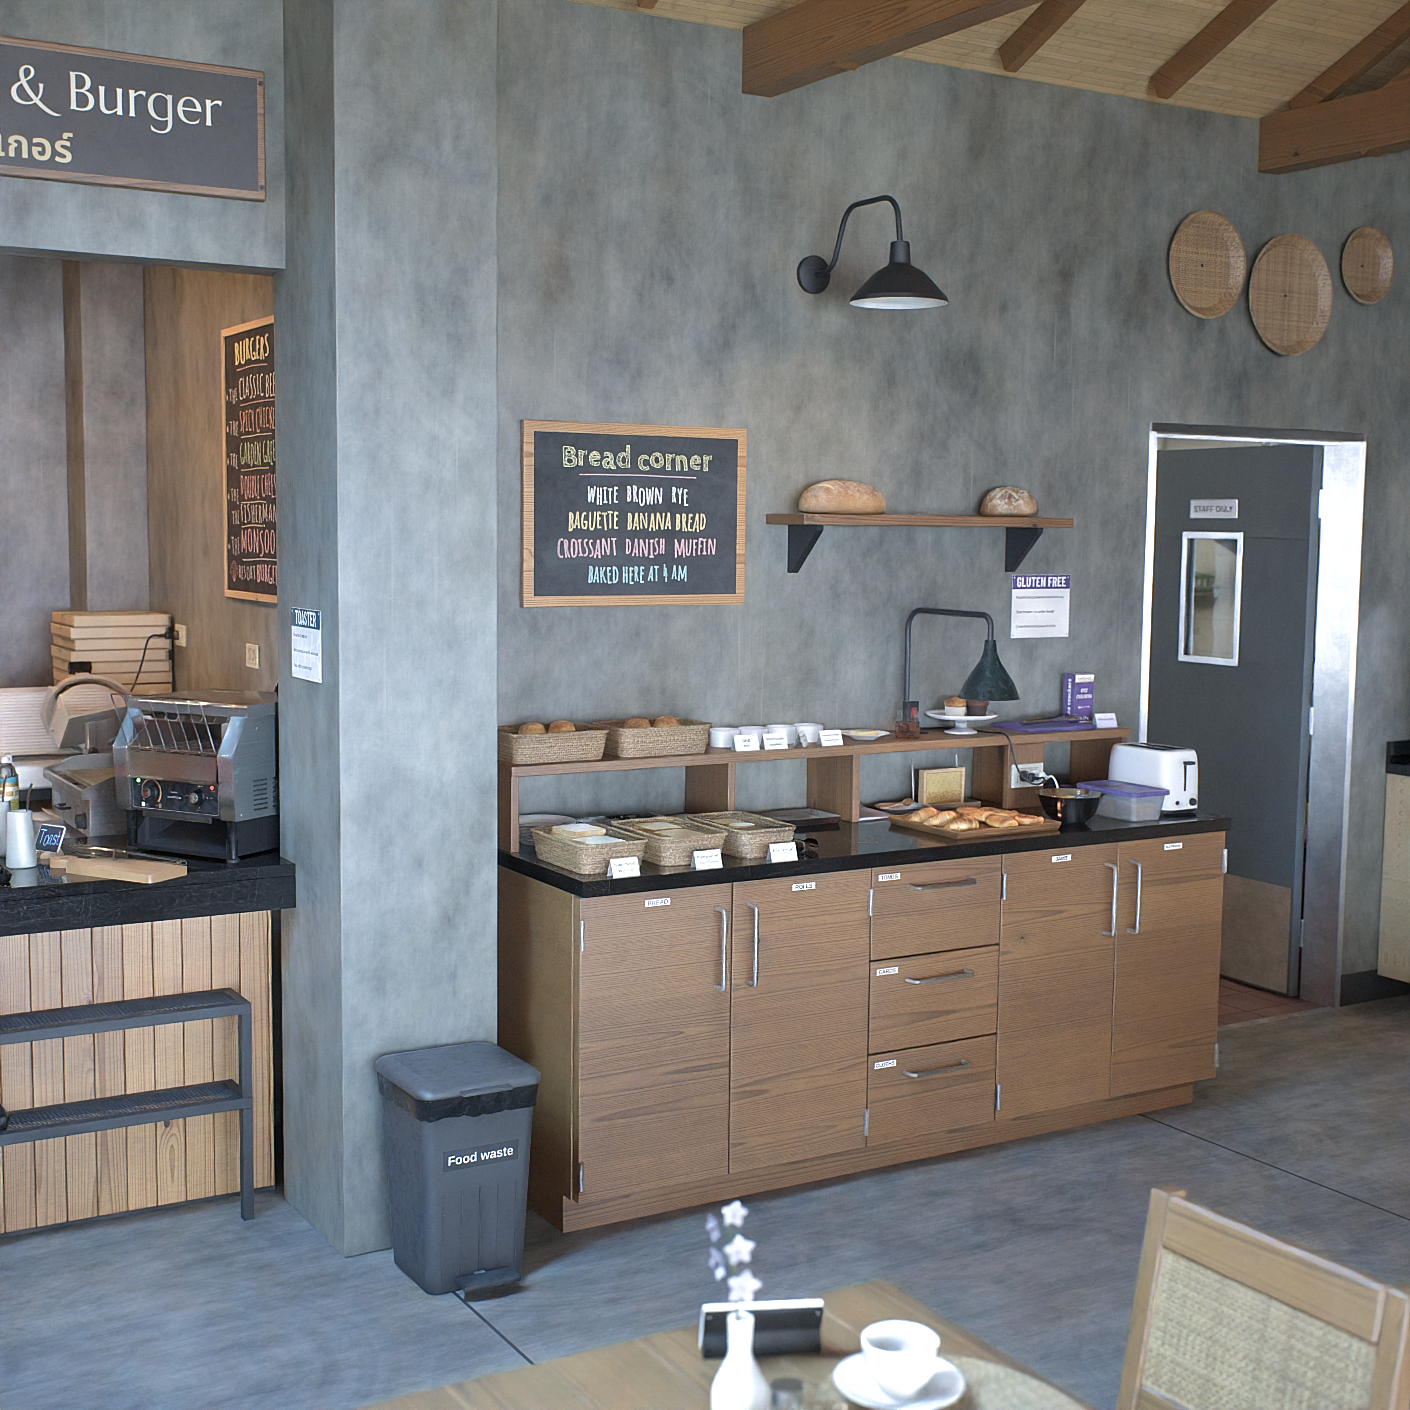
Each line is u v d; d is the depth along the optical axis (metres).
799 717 5.458
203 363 5.953
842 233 5.200
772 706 5.405
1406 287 6.639
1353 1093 5.763
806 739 5.265
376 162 4.179
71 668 5.996
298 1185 4.661
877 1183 4.926
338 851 4.299
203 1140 4.719
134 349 6.552
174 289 6.210
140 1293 4.174
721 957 4.615
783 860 4.679
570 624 5.042
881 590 5.569
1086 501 5.954
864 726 5.583
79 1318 4.040
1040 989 5.173
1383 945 6.868
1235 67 5.860
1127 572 6.074
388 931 4.367
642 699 5.179
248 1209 4.614
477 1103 4.151
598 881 4.393
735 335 5.225
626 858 4.460
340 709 4.256
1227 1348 2.336
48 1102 4.511
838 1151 4.861
